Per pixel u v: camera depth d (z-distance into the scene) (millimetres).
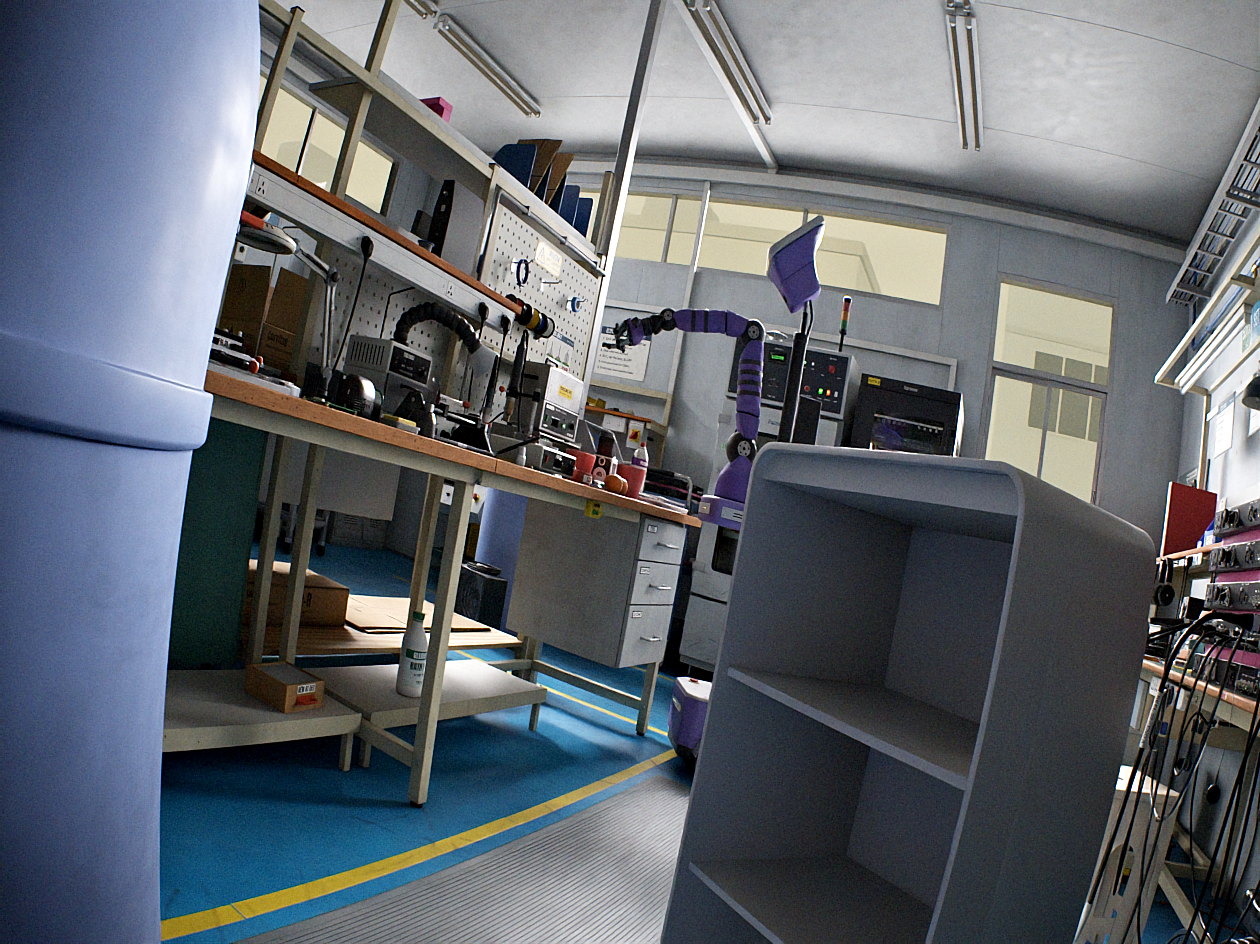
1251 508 1207
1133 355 4589
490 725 2853
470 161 2658
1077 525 842
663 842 2181
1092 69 3323
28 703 243
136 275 287
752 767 1267
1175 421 4430
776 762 1290
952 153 4721
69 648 269
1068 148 4113
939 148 4721
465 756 2448
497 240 2871
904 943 1036
